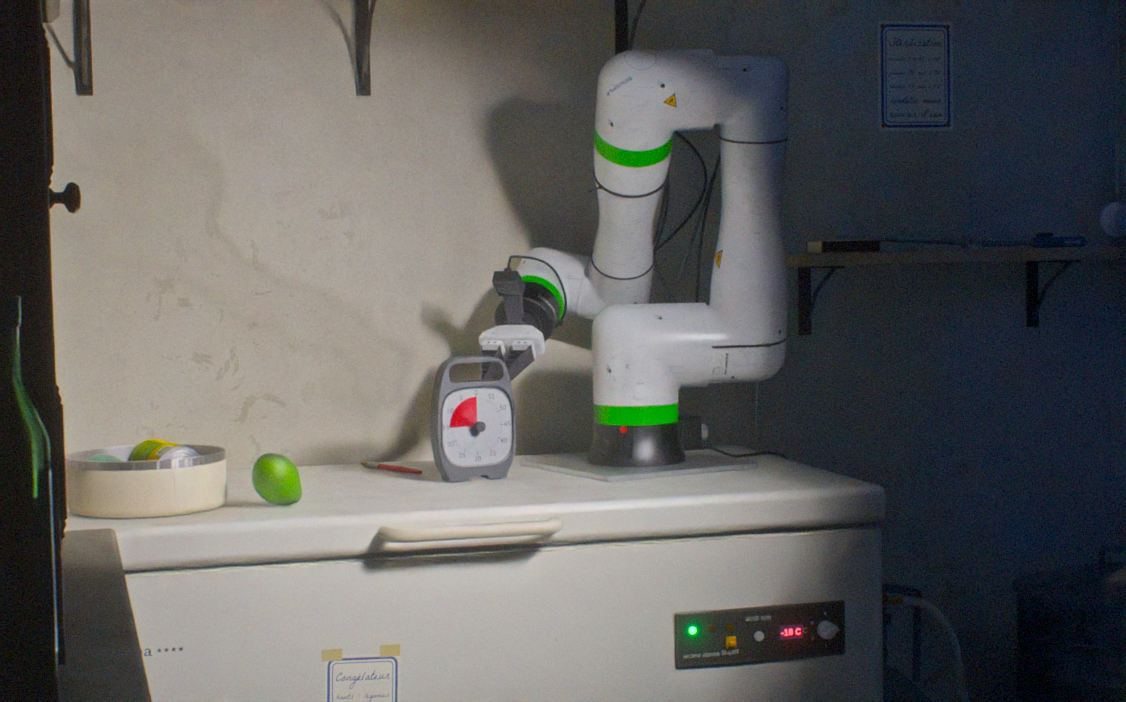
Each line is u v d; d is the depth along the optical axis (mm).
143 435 3142
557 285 3140
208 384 3165
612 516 2635
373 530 2549
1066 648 3187
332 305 3210
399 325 3242
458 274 3263
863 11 3427
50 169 1521
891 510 3499
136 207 3118
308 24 3172
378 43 3204
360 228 3215
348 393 3226
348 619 2554
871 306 3465
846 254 3231
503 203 3276
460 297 3267
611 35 3308
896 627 3516
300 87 3175
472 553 2605
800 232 3421
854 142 3437
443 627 2588
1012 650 3581
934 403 3509
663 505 2655
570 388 3327
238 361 3175
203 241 3149
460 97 3246
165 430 3151
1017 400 3553
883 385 3480
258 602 2521
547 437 3321
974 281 3515
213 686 2512
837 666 2743
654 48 3330
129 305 3124
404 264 3238
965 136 3493
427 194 3241
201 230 3147
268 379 3190
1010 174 3521
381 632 2566
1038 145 3533
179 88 3124
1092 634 3155
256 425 3189
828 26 3411
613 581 2647
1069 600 3176
